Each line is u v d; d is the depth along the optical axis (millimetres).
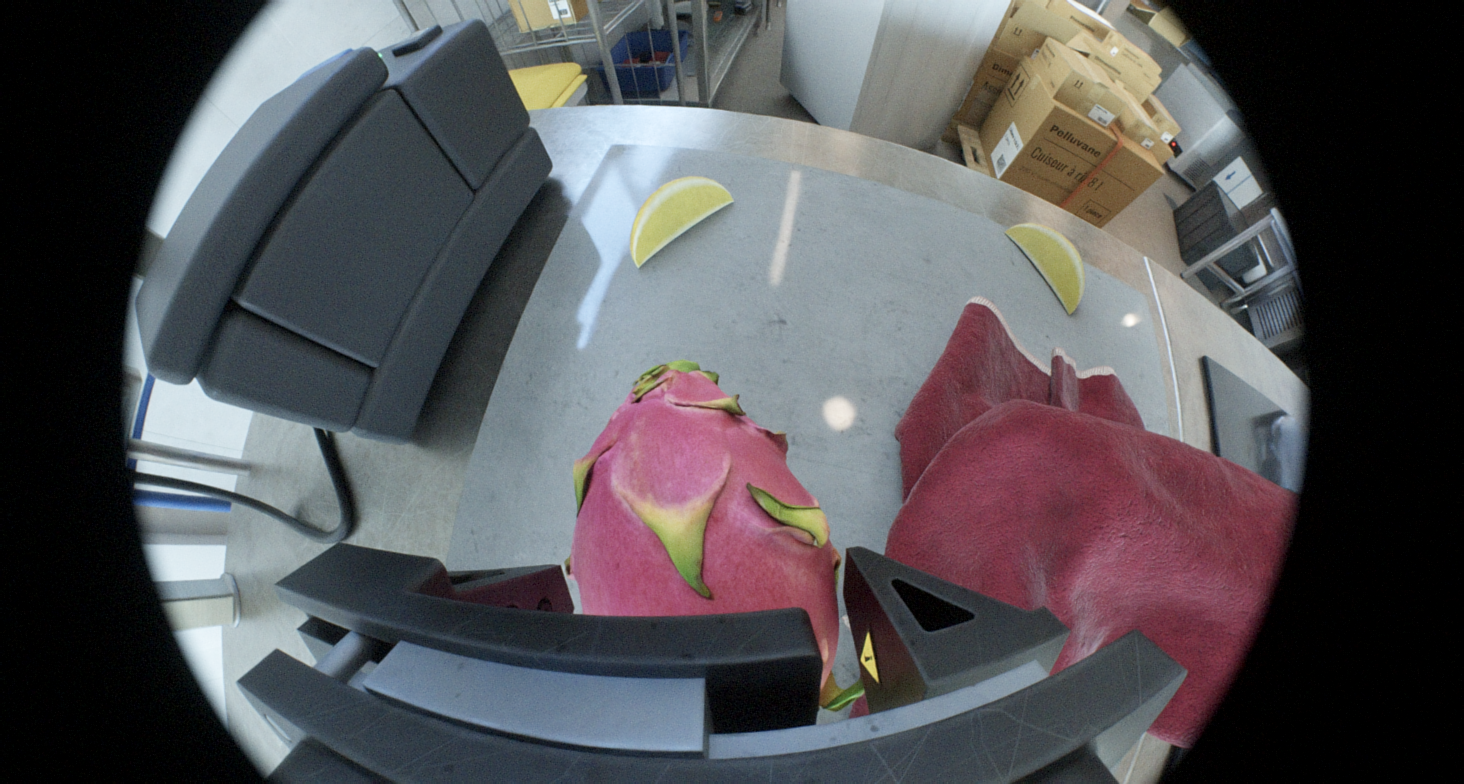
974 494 109
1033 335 158
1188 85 1001
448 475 149
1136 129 643
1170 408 142
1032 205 185
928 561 110
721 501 73
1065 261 152
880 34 793
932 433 129
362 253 98
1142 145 678
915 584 66
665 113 211
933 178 189
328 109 62
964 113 1222
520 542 139
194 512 294
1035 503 95
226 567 129
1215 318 159
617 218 183
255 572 130
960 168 193
